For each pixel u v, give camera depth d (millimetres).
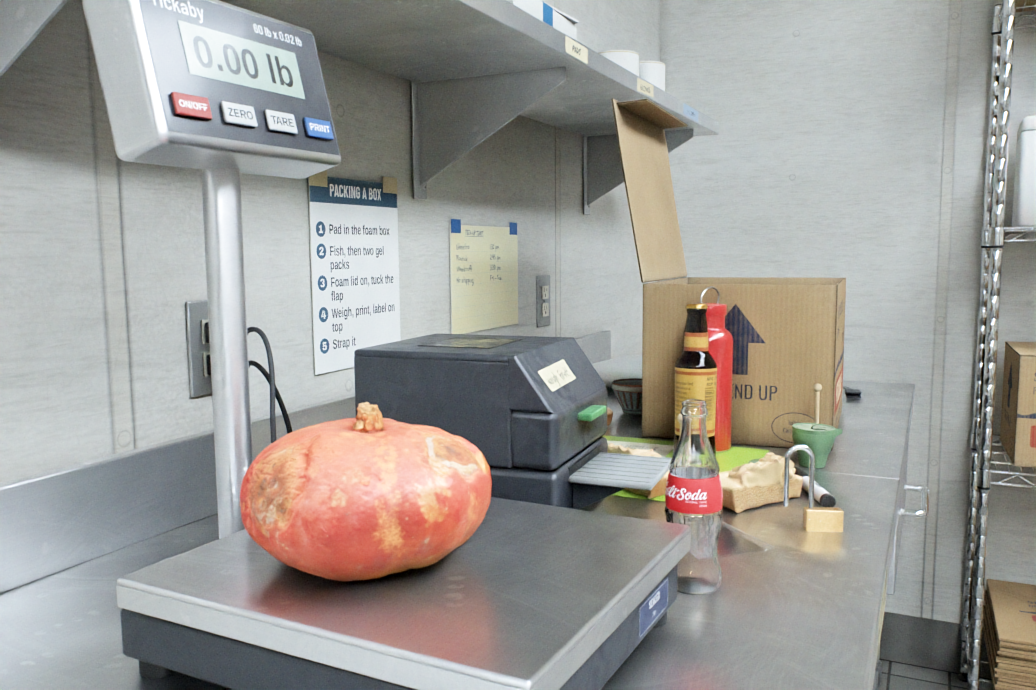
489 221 1699
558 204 2004
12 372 829
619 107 1437
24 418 842
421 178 1454
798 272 2554
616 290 2395
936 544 2466
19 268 831
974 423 2356
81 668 659
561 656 506
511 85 1364
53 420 870
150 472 954
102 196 910
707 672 643
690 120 1888
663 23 2651
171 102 640
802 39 2482
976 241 2342
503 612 562
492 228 1703
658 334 1423
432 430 655
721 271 2653
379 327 1369
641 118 1570
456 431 923
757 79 2547
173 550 920
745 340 1367
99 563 883
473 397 911
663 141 1712
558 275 2021
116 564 880
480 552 674
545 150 1926
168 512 979
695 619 735
